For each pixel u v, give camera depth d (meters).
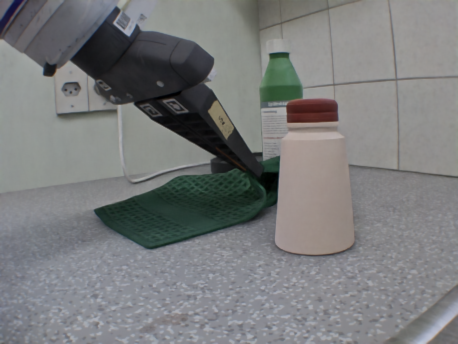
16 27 0.216
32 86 0.597
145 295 0.210
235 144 0.352
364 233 0.296
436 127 0.512
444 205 0.355
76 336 0.162
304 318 0.176
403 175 0.542
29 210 0.439
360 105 0.634
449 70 0.476
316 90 0.719
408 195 0.413
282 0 0.758
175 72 0.253
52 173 0.635
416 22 0.506
